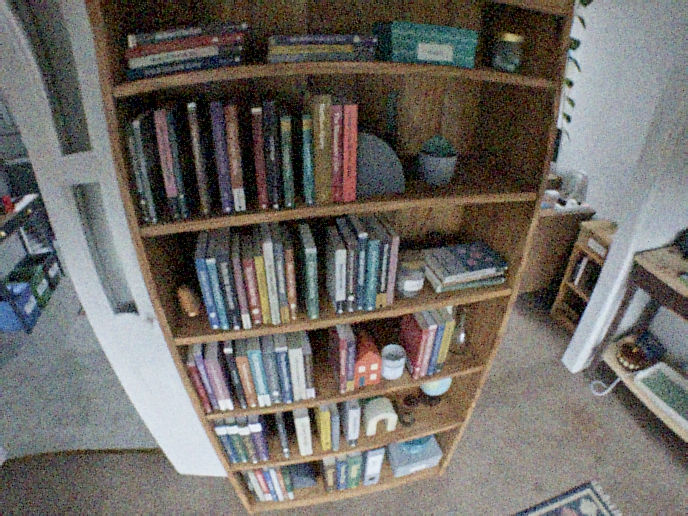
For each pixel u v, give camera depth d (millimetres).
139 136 540
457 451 1589
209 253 713
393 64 567
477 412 1781
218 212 660
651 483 1319
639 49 1662
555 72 632
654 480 1329
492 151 922
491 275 925
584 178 2284
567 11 557
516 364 2052
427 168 758
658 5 1558
